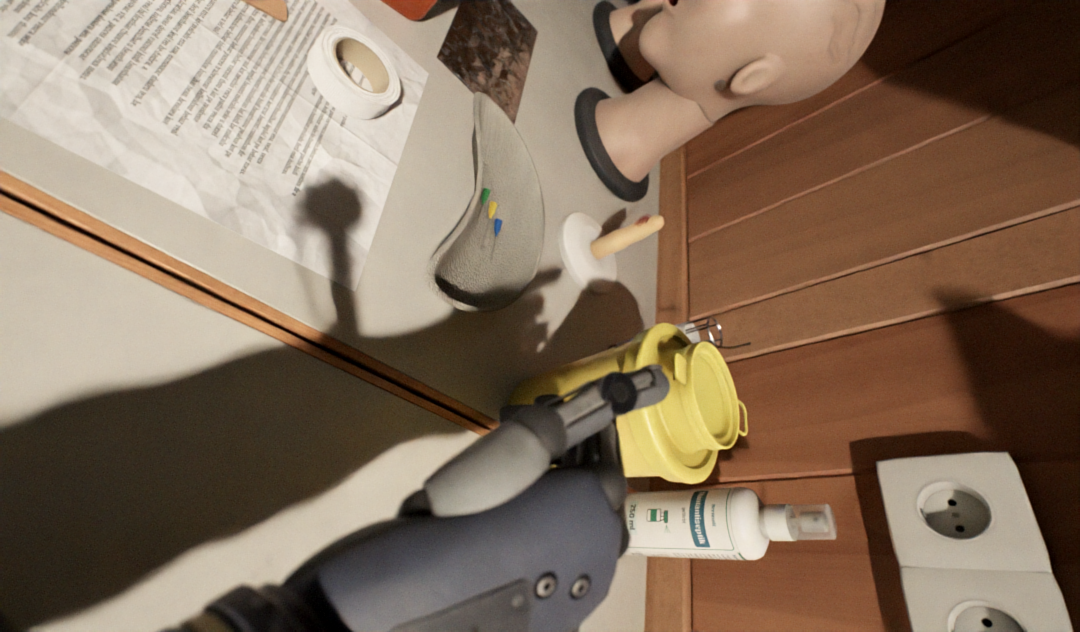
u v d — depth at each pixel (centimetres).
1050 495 32.2
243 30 29.8
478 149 39.2
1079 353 34.6
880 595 35.7
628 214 65.7
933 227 46.1
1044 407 34.5
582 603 14.7
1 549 17.3
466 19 48.3
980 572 31.3
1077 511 31.0
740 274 59.4
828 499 41.1
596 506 14.5
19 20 21.4
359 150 34.2
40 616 17.6
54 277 20.4
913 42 58.4
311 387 27.4
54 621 17.9
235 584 22.3
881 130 55.4
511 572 12.7
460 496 13.3
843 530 39.2
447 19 46.1
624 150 60.8
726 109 55.8
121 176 23.1
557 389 34.7
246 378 24.9
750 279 58.0
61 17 22.8
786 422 46.7
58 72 22.2
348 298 30.6
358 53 34.8
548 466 15.2
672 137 59.1
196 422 22.8
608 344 53.0
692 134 59.2
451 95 43.6
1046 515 31.9
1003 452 33.4
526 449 14.7
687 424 29.1
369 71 35.8
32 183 20.6
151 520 20.7
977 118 48.3
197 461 22.5
